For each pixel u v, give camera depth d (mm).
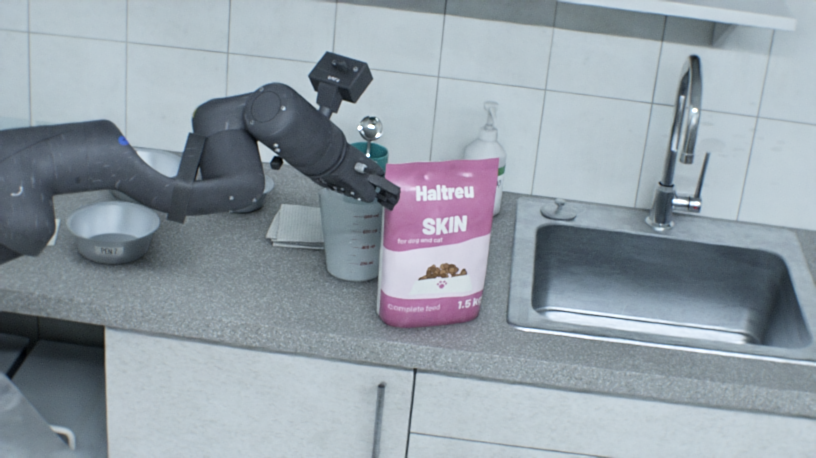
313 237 2276
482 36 2444
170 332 2043
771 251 2418
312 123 1605
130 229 2245
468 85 2486
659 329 2470
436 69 2480
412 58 2476
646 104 2465
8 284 2058
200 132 1604
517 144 2525
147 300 2055
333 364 2083
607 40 2422
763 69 2412
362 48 2478
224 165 1572
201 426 2159
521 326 2080
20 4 2509
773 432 2053
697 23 2390
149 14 2492
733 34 2391
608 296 2487
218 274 2153
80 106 2586
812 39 2378
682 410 2053
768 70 2412
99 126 1554
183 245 2235
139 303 2044
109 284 2089
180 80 2541
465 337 2041
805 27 2370
